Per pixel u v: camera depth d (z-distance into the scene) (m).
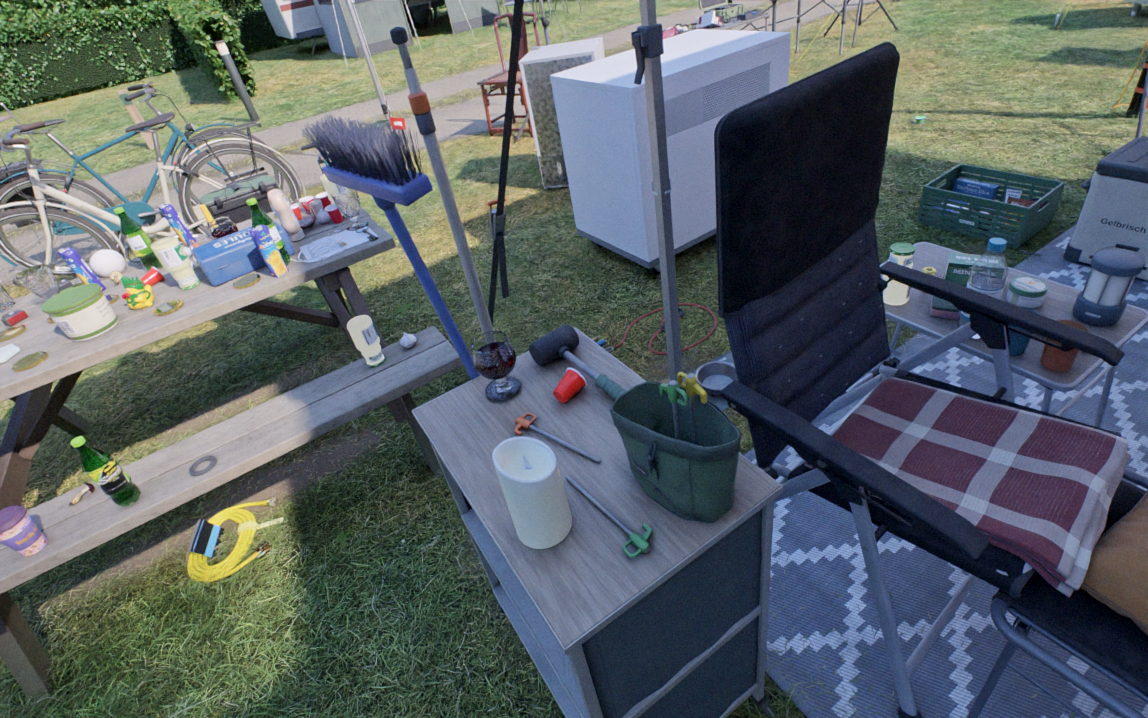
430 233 3.825
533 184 4.275
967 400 1.306
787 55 2.770
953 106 4.212
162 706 1.538
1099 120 3.631
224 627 1.704
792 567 1.576
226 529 2.013
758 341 1.193
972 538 0.895
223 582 1.836
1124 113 3.639
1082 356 1.357
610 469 0.994
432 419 1.173
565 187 4.126
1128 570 0.949
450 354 1.882
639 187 2.588
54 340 1.737
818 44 6.419
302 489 2.111
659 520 0.897
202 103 9.954
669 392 0.842
